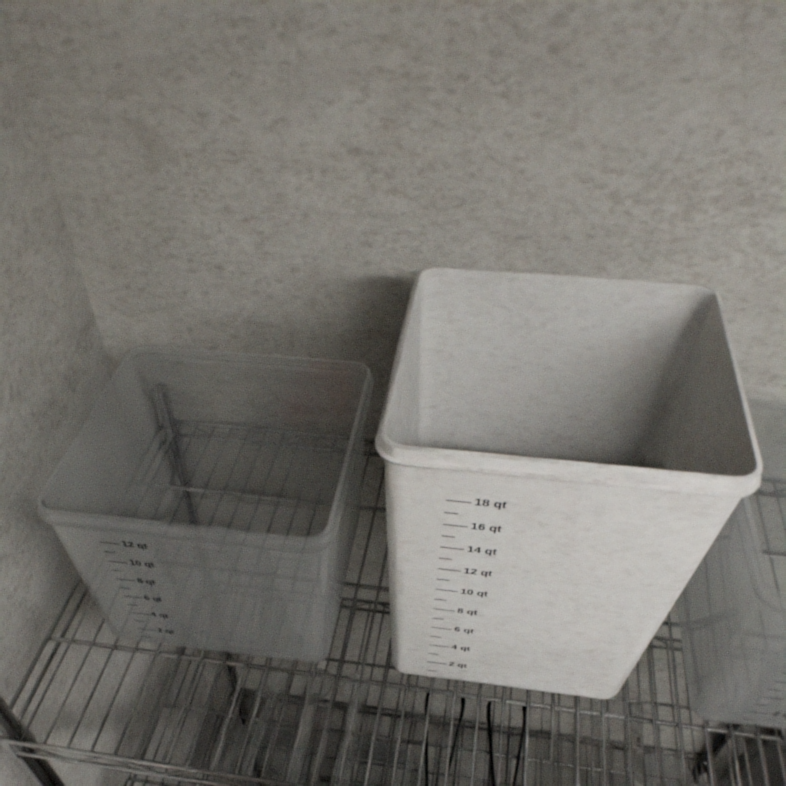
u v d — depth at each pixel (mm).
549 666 752
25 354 845
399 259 855
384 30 690
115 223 880
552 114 718
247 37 712
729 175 733
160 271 918
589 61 681
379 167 782
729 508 551
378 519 1188
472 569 649
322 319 931
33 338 856
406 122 745
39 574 935
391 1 672
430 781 1879
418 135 752
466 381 794
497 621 705
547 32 670
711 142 714
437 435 851
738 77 671
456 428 840
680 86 684
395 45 697
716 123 701
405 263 857
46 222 851
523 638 720
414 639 753
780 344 855
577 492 558
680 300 694
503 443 844
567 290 704
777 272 795
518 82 703
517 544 614
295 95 744
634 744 1143
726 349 624
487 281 710
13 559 875
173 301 947
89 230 892
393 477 581
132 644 1247
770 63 660
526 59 688
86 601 1067
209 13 703
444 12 672
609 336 731
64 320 914
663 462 749
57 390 920
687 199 756
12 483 853
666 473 527
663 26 653
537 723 1580
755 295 818
